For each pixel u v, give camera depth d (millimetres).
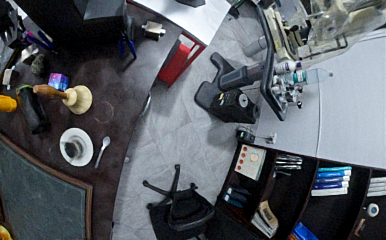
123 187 857
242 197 1202
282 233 616
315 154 750
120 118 271
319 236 321
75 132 201
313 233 383
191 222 410
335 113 653
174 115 1102
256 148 1252
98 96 240
